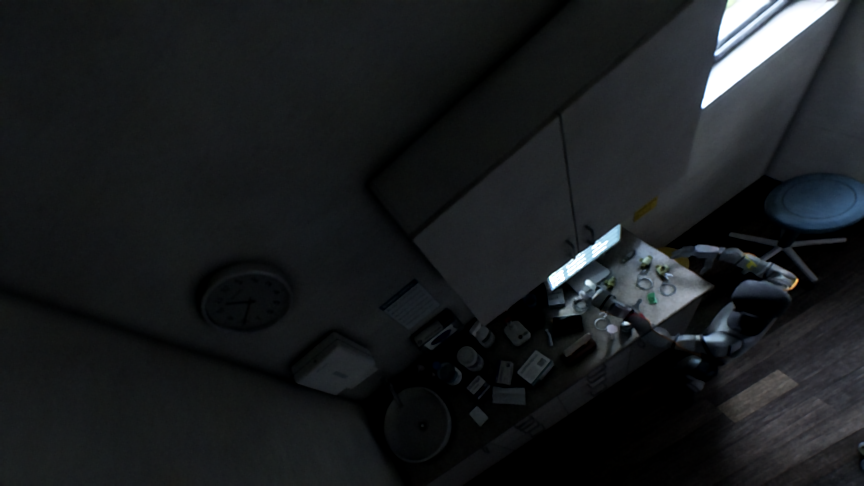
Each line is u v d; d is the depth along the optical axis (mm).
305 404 1609
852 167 1876
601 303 1498
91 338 969
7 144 688
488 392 1853
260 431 1261
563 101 818
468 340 2037
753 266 1428
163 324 1129
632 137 975
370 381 1975
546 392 1710
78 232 846
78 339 937
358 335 1624
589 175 1011
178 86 738
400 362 1972
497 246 1058
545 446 2396
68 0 598
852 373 1826
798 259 2042
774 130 1961
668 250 2173
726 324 1301
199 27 690
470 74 990
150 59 691
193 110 777
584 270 1849
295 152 933
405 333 1784
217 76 754
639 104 897
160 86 725
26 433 716
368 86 897
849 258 2013
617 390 2319
